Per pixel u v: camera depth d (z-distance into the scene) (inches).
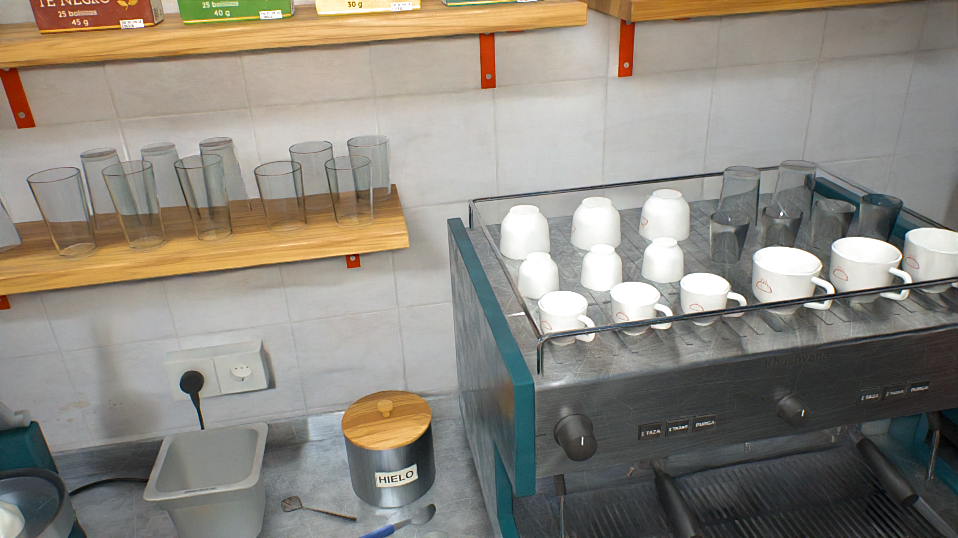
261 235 41.19
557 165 50.12
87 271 38.40
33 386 50.11
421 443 48.20
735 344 34.48
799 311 36.98
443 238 50.96
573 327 34.13
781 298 35.79
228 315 50.49
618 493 44.19
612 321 36.80
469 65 45.93
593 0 42.14
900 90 52.56
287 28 34.21
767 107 51.16
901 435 46.40
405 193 48.94
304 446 55.43
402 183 48.59
